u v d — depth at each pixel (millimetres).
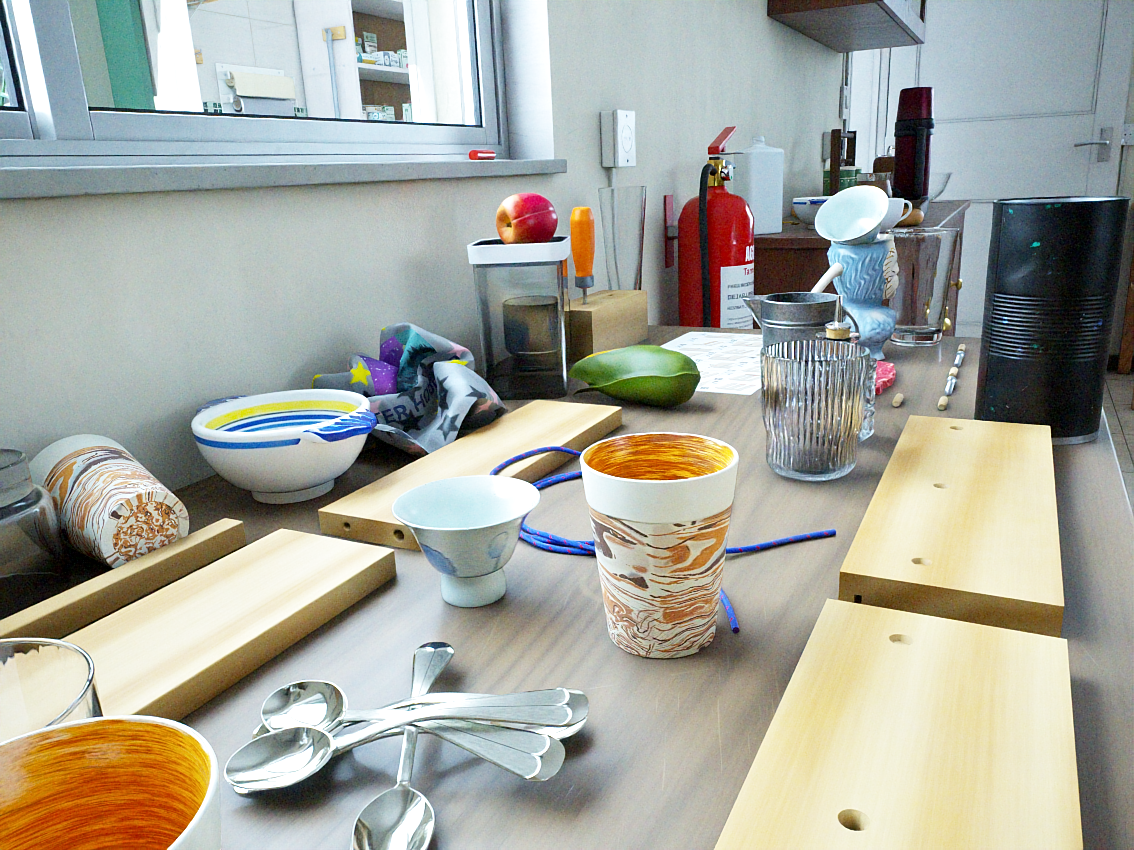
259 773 359
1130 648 432
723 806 339
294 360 854
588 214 1121
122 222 678
